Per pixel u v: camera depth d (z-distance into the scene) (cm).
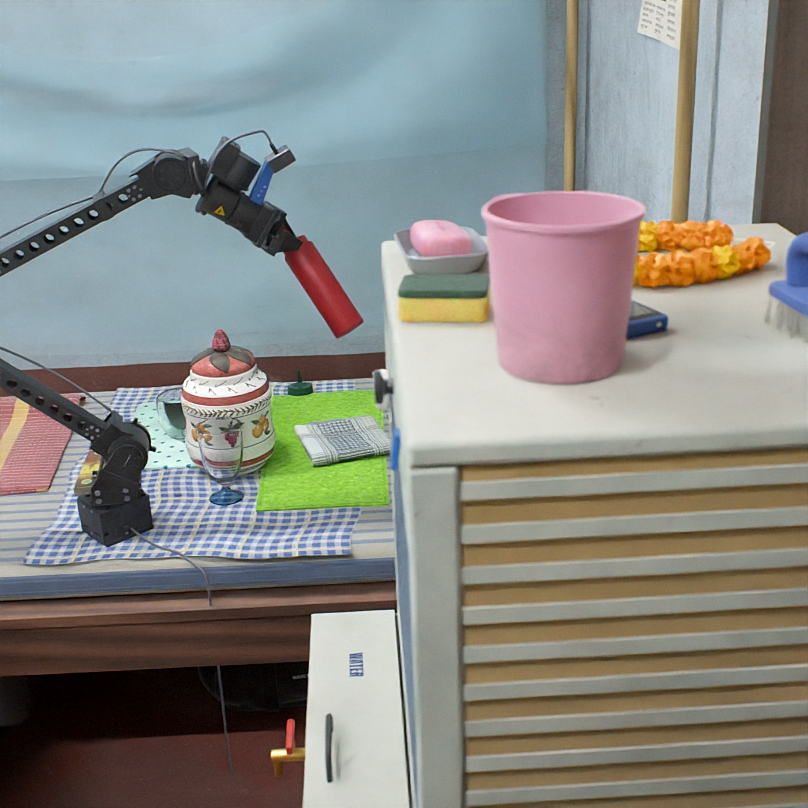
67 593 188.1
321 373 269.1
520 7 239.4
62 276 257.6
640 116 200.6
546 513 78.3
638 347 91.2
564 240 79.1
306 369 268.5
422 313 98.9
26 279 257.6
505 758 85.8
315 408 244.0
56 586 187.3
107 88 242.3
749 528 79.4
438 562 79.0
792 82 135.8
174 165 172.8
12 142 245.8
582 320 81.9
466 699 83.6
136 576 187.2
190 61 240.9
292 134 247.6
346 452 217.3
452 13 239.3
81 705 232.9
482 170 252.3
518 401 81.7
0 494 211.0
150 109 244.4
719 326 95.3
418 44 241.5
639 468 77.2
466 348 92.7
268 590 190.5
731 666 83.8
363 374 269.6
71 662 189.4
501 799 87.3
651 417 78.0
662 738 86.0
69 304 260.2
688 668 83.7
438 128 248.4
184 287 259.8
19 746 221.3
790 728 86.2
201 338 264.6
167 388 259.8
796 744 86.4
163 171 172.7
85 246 255.2
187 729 224.5
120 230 254.2
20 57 239.2
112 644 188.3
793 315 97.2
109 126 245.4
